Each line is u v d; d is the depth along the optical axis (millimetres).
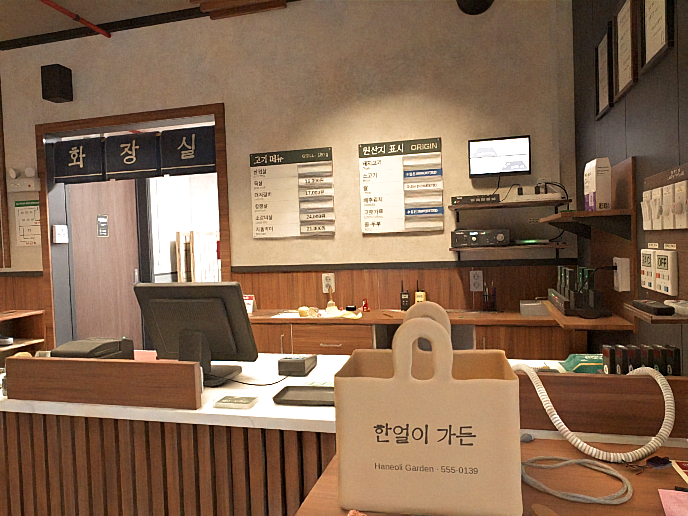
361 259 3118
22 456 1385
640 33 1571
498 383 700
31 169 3662
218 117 3312
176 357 1588
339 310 3111
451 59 2933
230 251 3342
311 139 3172
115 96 3530
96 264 4453
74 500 1346
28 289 3793
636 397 982
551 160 2815
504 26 2851
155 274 5065
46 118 3689
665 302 1278
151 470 1279
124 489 1302
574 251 2802
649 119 1564
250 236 3306
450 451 718
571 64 2769
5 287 3849
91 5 3225
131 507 1299
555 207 2810
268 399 1303
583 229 2389
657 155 1503
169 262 5300
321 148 3144
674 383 964
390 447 734
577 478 822
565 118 2788
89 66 3576
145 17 3399
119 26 3454
